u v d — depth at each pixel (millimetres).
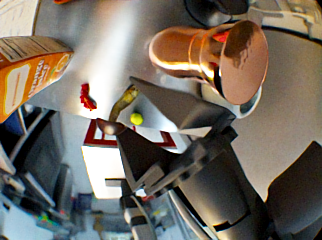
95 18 147
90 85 220
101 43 180
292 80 172
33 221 578
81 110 244
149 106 290
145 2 152
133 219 255
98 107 254
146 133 1541
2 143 320
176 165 71
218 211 58
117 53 201
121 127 107
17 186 331
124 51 203
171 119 66
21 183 319
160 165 76
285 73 194
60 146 1129
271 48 229
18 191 361
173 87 278
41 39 91
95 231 2621
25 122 603
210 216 61
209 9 151
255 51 64
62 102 218
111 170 369
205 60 83
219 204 59
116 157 337
